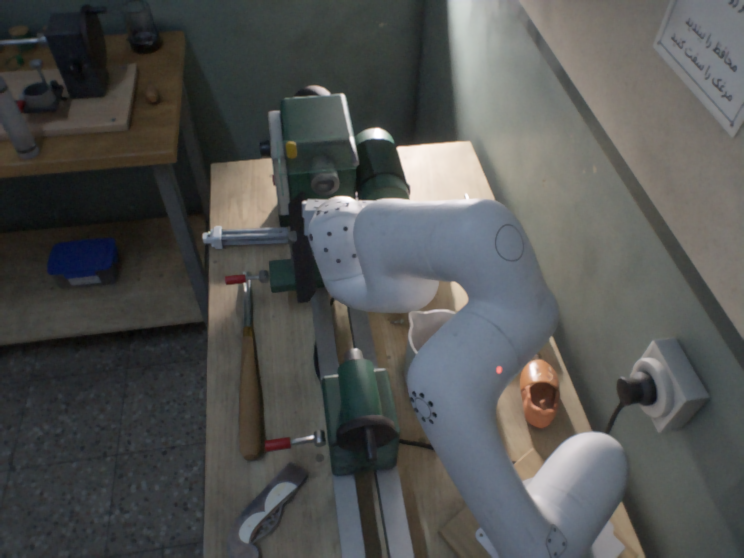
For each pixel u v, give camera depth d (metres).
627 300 0.841
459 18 1.461
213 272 1.141
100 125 1.390
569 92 0.942
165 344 2.039
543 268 1.122
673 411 0.708
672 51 0.681
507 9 1.154
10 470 1.749
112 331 1.894
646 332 0.802
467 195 1.284
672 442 0.771
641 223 0.785
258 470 0.896
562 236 1.026
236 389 0.982
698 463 0.722
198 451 1.799
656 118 0.728
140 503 1.697
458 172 1.344
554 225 1.053
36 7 1.623
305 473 0.884
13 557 1.598
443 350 0.515
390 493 0.803
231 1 1.696
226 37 1.773
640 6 0.735
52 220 2.184
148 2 1.661
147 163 1.383
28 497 1.700
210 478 0.887
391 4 1.779
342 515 0.783
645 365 0.736
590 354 0.971
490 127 1.327
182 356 2.010
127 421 1.855
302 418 0.952
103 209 2.184
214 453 0.911
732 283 0.630
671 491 0.786
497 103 1.266
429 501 0.872
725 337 0.650
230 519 0.850
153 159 1.377
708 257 0.663
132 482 1.734
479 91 1.374
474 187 1.313
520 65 1.122
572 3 0.901
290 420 0.949
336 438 0.717
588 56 0.872
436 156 1.378
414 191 1.300
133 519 1.668
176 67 1.591
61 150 1.361
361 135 1.165
